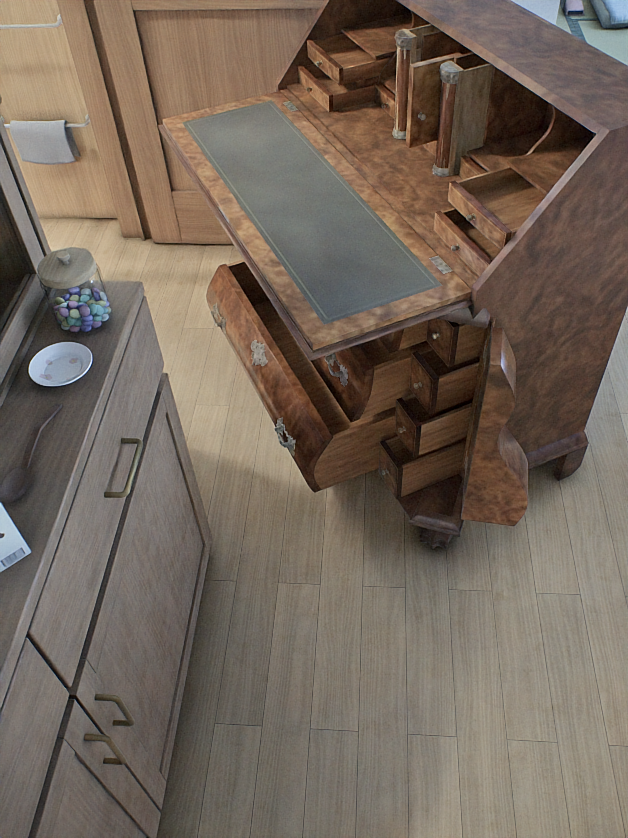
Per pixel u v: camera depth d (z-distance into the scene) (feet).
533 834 4.911
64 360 3.761
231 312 7.060
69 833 3.390
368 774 5.206
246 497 6.845
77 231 9.867
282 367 6.342
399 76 5.655
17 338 3.769
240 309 6.943
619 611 5.928
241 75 7.851
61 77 8.632
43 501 3.204
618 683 5.547
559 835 4.900
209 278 9.057
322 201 5.508
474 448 5.279
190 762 5.316
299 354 7.312
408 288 4.786
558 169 4.888
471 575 6.203
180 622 5.314
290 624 5.987
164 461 4.815
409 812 5.034
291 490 6.874
